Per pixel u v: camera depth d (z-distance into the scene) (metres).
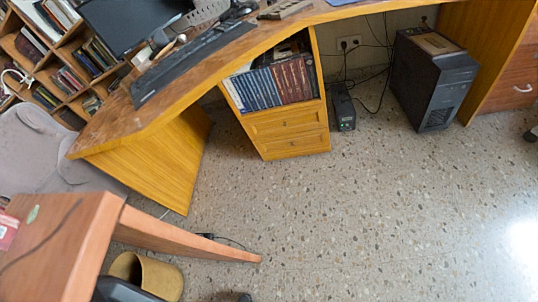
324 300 0.606
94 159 0.600
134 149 0.794
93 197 0.246
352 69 1.267
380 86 1.187
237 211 0.976
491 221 0.532
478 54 0.616
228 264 0.810
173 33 1.096
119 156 0.711
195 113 1.331
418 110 0.827
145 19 0.720
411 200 0.717
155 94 0.477
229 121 1.464
